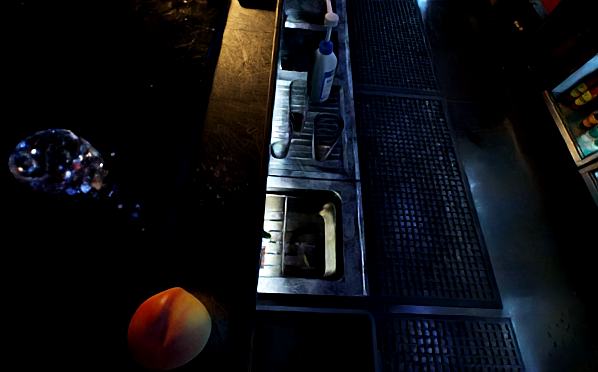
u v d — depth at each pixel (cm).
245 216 39.5
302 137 84.7
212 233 38.0
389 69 211.4
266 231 83.4
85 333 30.5
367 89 200.8
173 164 40.8
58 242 34.6
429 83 207.8
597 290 146.7
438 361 126.0
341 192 75.8
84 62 48.6
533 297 142.4
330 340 101.7
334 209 77.2
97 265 33.7
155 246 35.3
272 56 53.2
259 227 37.6
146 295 33.4
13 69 46.6
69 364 29.1
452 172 173.3
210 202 40.0
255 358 120.6
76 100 44.7
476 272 146.1
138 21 54.6
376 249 146.6
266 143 43.9
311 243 84.2
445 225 157.0
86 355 29.6
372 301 135.2
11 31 50.6
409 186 165.8
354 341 74.3
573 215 166.4
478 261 147.9
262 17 60.4
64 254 34.0
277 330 126.1
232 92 49.9
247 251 37.3
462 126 192.0
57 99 44.5
